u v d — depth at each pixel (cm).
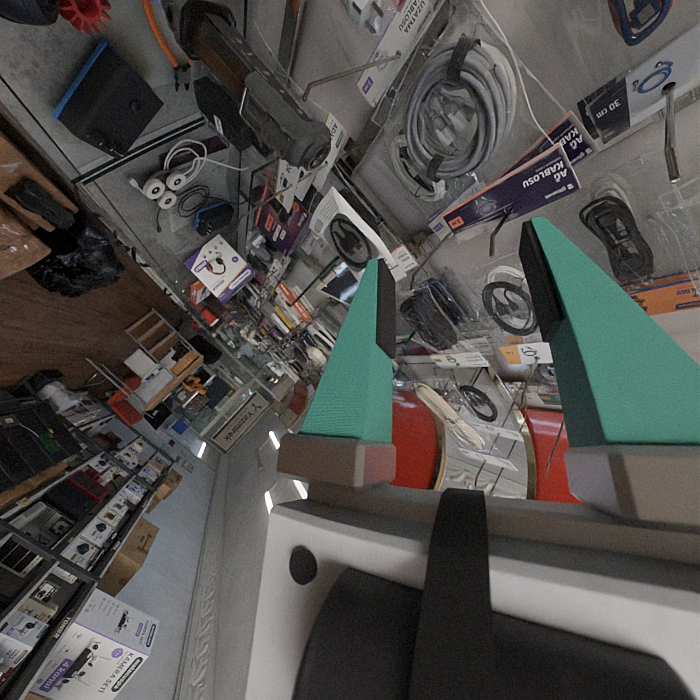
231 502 408.9
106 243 126.0
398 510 5.1
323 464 5.7
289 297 88.8
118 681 118.8
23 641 96.2
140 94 30.0
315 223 44.7
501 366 64.7
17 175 70.9
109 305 227.9
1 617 95.5
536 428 68.4
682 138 20.1
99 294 202.8
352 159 45.9
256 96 19.6
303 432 6.7
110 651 119.2
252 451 549.7
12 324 147.9
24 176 72.8
